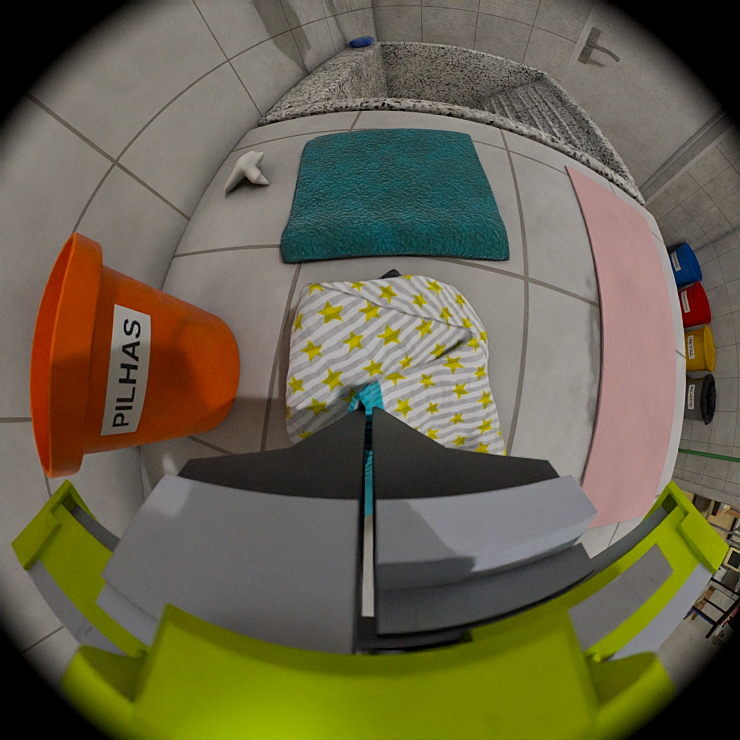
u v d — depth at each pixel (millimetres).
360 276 152
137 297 77
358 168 153
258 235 165
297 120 175
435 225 136
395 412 107
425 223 137
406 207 145
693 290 438
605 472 119
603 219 127
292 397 108
